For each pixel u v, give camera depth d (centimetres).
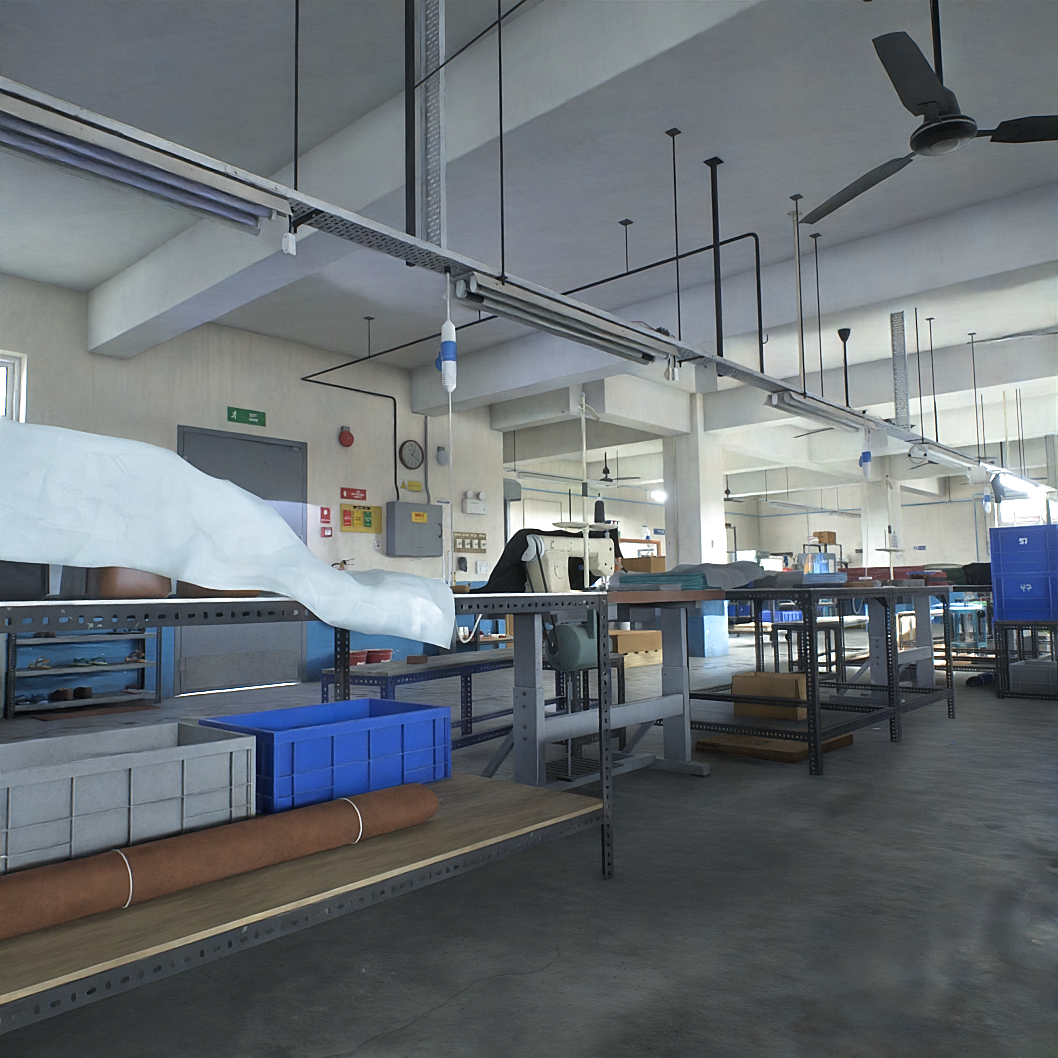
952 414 1092.8
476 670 380.9
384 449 826.6
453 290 300.6
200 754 197.1
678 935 185.8
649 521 1634.4
